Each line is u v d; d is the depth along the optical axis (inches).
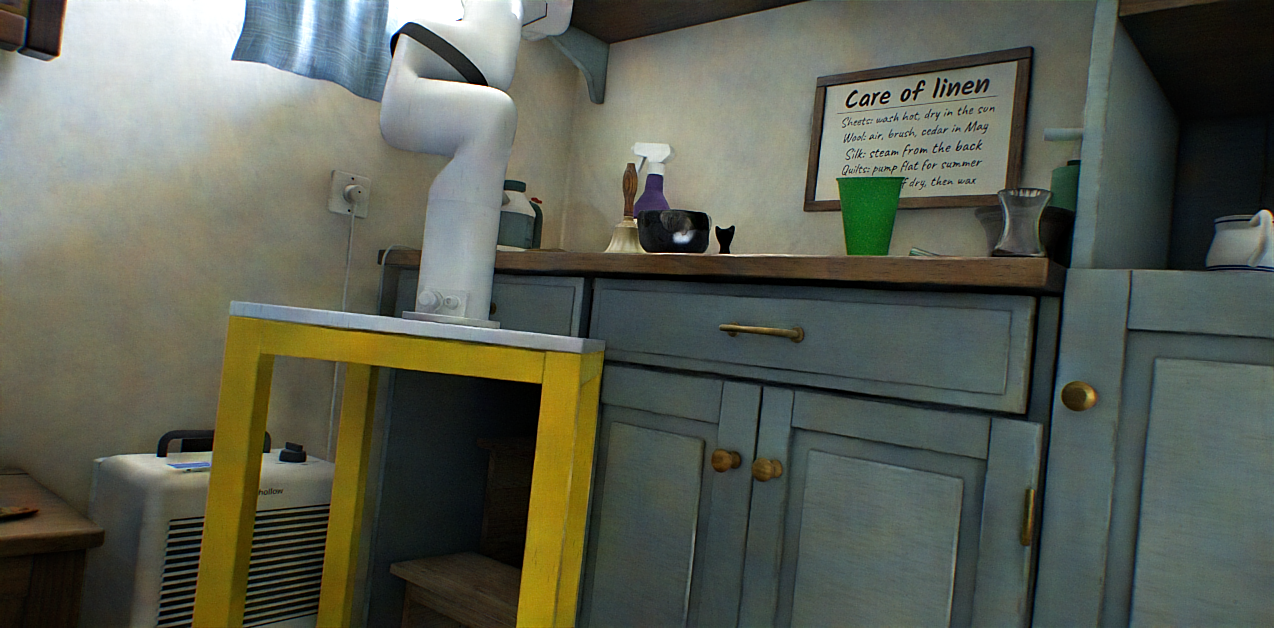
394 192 69.21
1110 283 34.31
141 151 54.93
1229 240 36.03
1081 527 34.22
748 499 43.96
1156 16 35.49
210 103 57.95
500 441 70.90
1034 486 35.13
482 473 76.16
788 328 43.31
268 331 35.13
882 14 62.59
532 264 54.93
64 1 48.89
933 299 38.50
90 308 53.33
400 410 69.24
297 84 62.47
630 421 50.39
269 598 50.37
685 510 46.79
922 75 59.67
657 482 48.29
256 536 49.49
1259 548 30.48
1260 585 30.37
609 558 50.22
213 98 58.07
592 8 73.14
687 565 46.36
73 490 53.29
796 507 42.47
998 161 55.61
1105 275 34.46
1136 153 40.47
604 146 80.89
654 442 48.71
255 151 60.47
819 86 64.90
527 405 79.71
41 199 50.99
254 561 49.44
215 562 34.87
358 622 69.33
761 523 43.29
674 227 49.84
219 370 59.59
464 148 41.37
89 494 49.92
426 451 71.43
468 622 60.91
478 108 41.19
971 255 56.61
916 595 37.81
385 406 69.90
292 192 62.73
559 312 54.86
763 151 68.58
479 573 65.62
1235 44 37.40
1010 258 34.98
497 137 41.48
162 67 55.53
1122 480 33.74
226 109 58.77
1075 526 34.36
